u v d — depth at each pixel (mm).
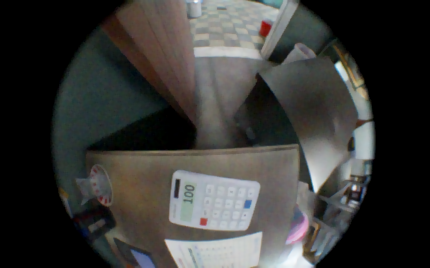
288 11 333
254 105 467
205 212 151
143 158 180
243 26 1113
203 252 157
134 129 462
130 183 174
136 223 164
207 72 1005
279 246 154
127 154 180
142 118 533
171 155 180
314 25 332
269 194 171
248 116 588
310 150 257
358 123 658
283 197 170
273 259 148
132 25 89
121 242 147
